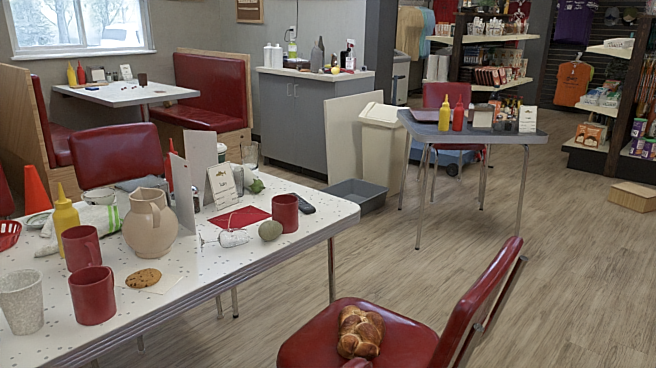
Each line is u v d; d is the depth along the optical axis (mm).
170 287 1102
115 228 1360
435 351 958
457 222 3275
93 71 4072
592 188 3981
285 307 2293
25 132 3102
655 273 2664
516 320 2228
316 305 2314
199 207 1512
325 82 3640
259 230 1312
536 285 2522
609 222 3321
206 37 5005
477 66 5188
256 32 4769
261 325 2158
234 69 4142
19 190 3589
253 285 2473
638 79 4112
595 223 3301
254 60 4897
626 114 4052
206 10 4928
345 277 2565
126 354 1961
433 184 3543
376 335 1262
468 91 3813
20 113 3069
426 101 3810
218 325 2153
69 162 3153
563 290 2481
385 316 1444
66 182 3178
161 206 1212
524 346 2053
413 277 2577
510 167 4498
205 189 1537
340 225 1493
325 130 3560
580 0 6467
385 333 1363
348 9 3963
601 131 4336
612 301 2392
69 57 4025
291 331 2121
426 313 2268
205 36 4993
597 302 2381
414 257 2790
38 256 1227
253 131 5207
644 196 3447
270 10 4561
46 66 3907
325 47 4231
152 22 4512
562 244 2985
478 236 3072
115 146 2163
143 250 1203
